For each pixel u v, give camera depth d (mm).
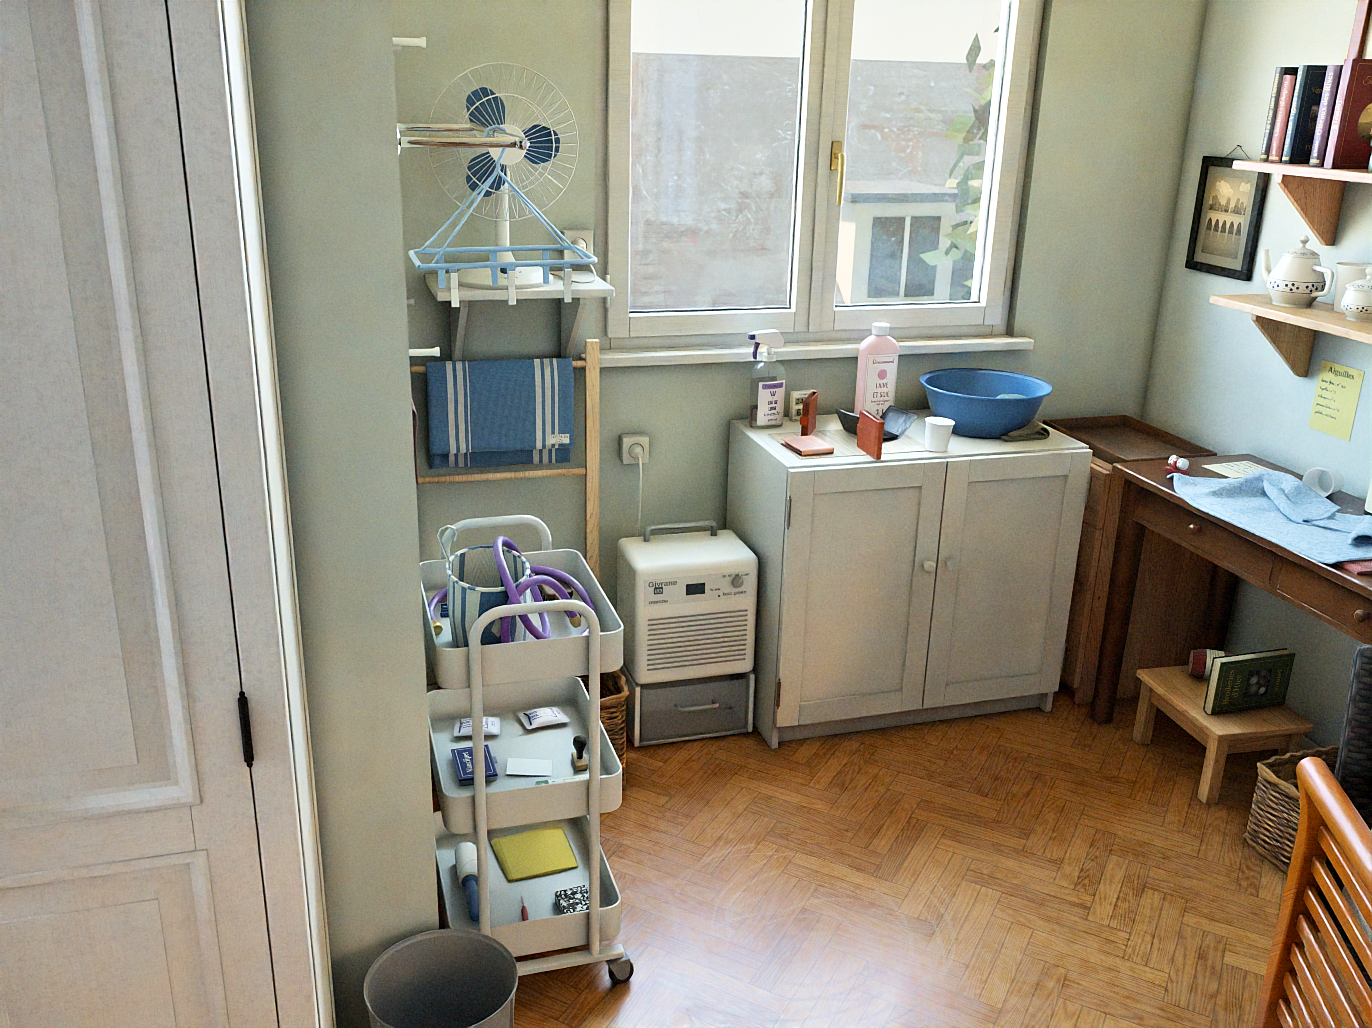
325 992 1718
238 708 1207
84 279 1051
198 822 1242
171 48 1018
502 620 2008
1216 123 3245
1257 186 3097
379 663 1854
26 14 971
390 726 1894
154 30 999
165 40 1004
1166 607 3358
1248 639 3275
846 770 3032
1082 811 2884
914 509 2988
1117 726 3273
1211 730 2866
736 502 3239
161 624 1168
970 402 3070
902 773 3025
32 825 1190
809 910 2516
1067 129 3250
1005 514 3070
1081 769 3062
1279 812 2672
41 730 1166
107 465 1106
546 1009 2231
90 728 1179
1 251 1022
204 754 1219
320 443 1718
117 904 1249
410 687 1882
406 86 2752
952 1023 2222
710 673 3093
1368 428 2847
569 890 2361
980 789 2964
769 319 3201
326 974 1820
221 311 1086
